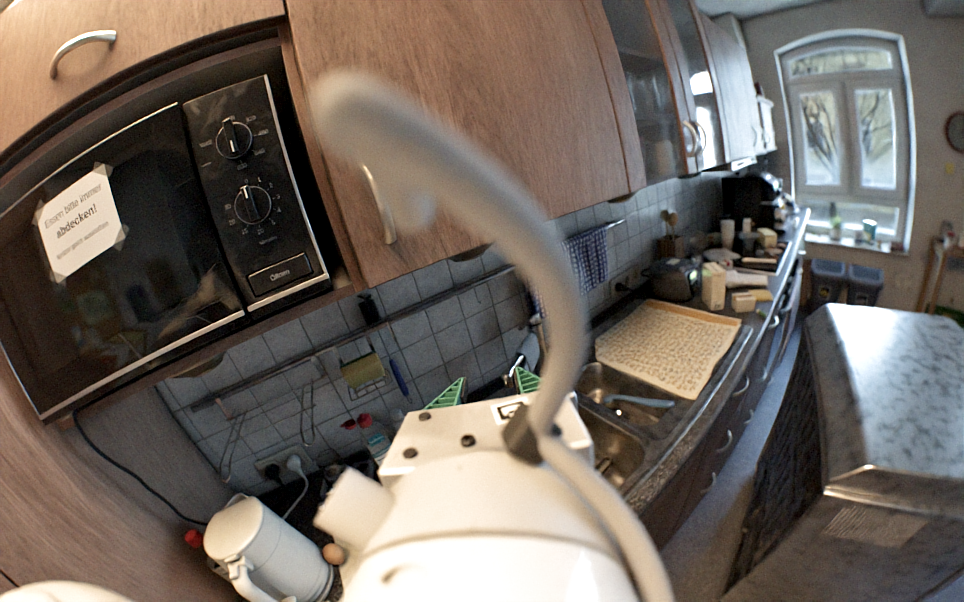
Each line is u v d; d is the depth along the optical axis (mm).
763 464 889
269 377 592
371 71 329
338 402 725
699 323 870
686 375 691
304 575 362
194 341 261
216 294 267
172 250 238
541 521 52
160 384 493
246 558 294
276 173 282
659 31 597
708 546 809
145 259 222
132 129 181
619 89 546
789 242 1139
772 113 1447
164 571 243
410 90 360
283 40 280
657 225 1256
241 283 286
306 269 318
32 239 131
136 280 220
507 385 692
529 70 436
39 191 125
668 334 880
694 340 804
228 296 274
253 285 292
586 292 997
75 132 163
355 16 297
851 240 1374
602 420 671
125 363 218
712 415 545
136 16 152
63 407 167
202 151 235
